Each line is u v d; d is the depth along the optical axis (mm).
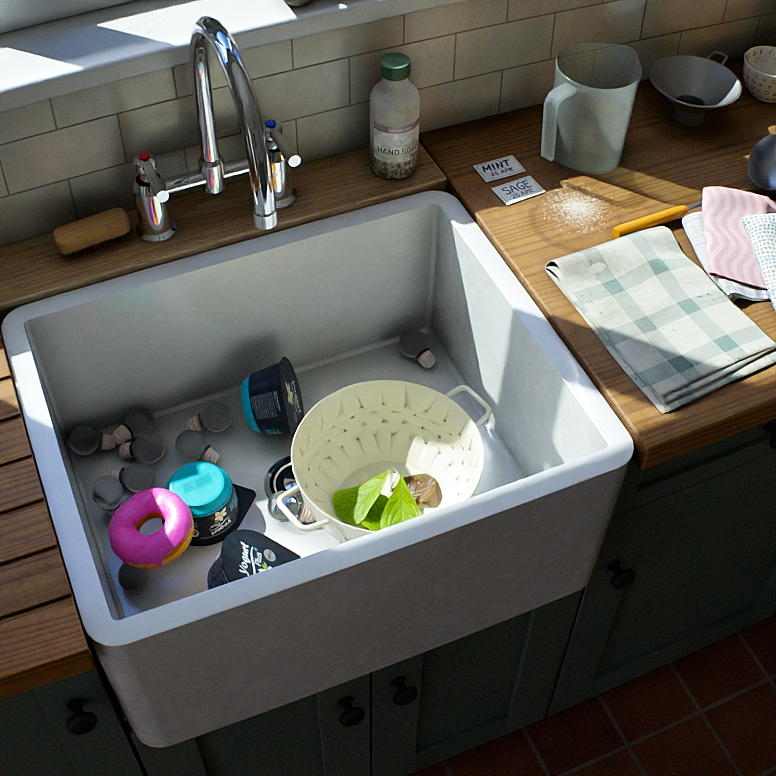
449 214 1436
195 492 1357
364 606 1164
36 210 1367
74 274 1350
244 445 1481
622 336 1271
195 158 1412
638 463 1203
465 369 1535
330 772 1563
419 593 1193
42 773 1253
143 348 1423
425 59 1445
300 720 1416
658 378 1229
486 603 1280
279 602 1088
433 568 1164
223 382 1528
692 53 1628
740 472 1402
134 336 1403
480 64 1487
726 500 1465
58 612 1043
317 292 1480
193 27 1173
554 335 1296
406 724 1543
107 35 1289
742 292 1313
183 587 1338
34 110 1266
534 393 1339
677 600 1649
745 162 1501
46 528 1106
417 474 1445
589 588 1461
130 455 1450
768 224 1341
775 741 1875
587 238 1393
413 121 1407
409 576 1156
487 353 1443
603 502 1215
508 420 1441
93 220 1364
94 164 1355
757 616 1843
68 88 1252
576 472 1166
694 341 1269
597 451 1223
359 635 1209
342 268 1468
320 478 1413
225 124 1393
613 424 1209
